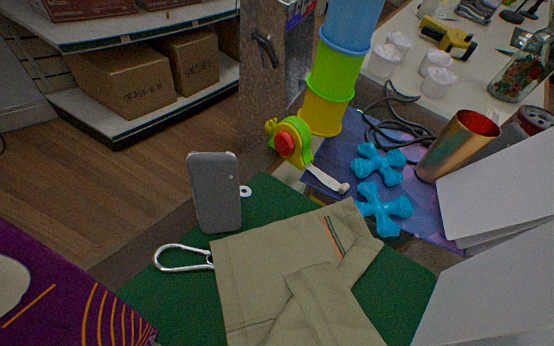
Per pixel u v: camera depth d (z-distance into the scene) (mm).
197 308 278
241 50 1358
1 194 1261
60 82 1501
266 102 1502
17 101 1423
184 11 1581
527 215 355
